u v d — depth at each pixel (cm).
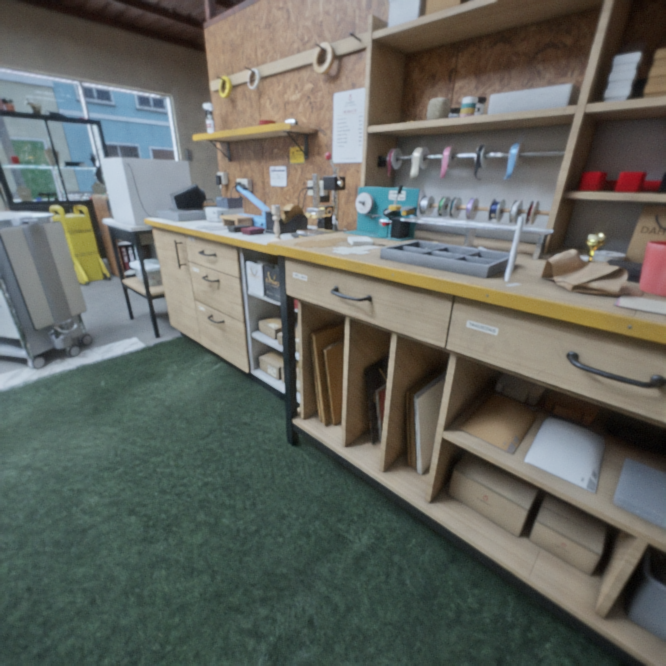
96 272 391.8
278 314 196.2
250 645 89.1
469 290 75.0
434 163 142.4
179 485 134.7
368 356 126.0
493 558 96.0
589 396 67.7
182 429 163.9
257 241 150.2
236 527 118.4
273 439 159.5
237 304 181.0
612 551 90.9
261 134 191.7
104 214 376.1
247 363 192.7
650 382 58.2
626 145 102.4
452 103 132.4
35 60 419.6
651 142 98.7
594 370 62.1
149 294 243.9
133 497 128.6
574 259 72.0
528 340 72.5
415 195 124.8
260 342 192.5
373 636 91.3
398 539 115.8
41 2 405.6
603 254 98.6
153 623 92.4
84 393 190.1
